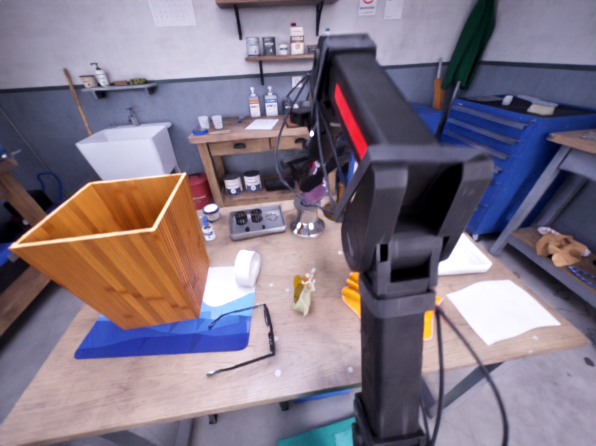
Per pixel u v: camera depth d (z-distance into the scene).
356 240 0.197
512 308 0.553
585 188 1.422
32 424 0.417
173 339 0.527
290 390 0.440
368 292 0.220
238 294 0.617
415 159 0.151
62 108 1.895
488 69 1.934
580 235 1.471
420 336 0.221
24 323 1.442
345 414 1.017
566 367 1.125
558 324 0.518
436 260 0.196
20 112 1.874
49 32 1.620
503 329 0.514
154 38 1.712
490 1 1.745
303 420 1.007
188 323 0.557
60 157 2.118
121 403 0.436
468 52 1.935
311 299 0.597
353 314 0.559
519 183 1.480
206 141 1.682
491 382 0.203
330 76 0.277
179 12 1.643
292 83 2.000
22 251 0.357
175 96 1.950
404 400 0.238
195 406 0.427
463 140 1.690
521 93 1.710
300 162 0.431
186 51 1.782
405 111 0.196
